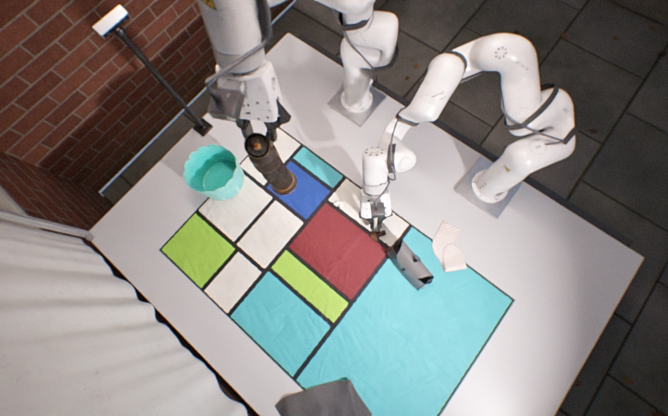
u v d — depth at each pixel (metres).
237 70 0.474
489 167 1.059
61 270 0.937
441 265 1.086
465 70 0.874
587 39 2.223
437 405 0.968
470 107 2.131
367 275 1.092
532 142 0.852
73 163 1.856
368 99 1.269
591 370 1.647
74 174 1.903
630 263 1.050
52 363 0.631
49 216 1.303
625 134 2.006
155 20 1.734
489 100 2.136
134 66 1.796
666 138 1.981
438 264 1.087
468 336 1.017
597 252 1.067
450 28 2.325
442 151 1.207
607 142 1.999
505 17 2.323
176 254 1.156
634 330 1.688
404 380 0.993
